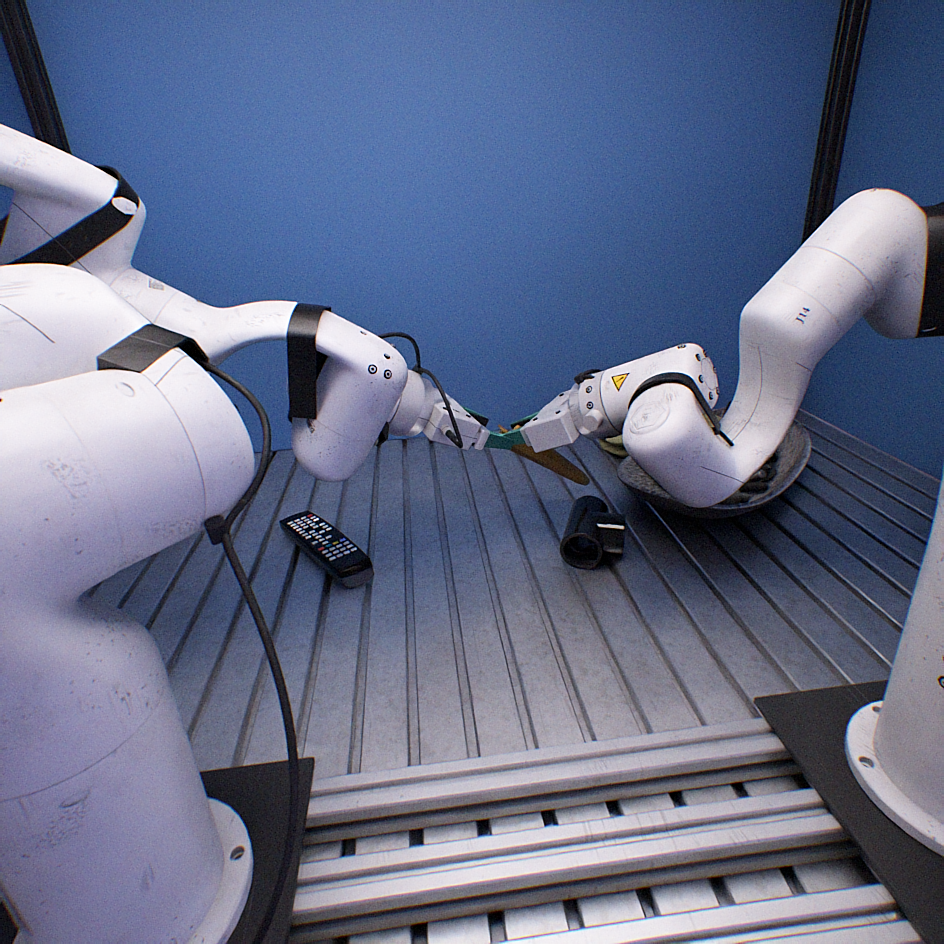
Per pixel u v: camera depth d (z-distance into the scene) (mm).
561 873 369
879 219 514
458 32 893
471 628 627
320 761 485
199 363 347
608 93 947
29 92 840
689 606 640
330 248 989
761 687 532
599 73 935
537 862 374
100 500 248
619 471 840
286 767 440
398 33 885
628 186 1004
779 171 1022
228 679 576
